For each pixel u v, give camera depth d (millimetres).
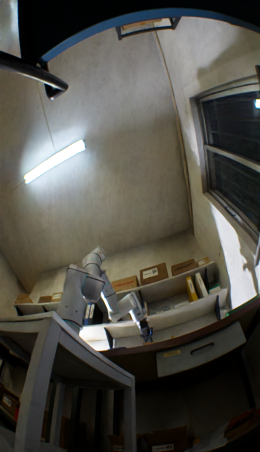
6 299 2481
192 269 1561
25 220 2420
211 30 467
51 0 93
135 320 1042
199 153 1449
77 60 1458
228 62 505
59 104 1706
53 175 2128
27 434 65
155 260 2276
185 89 1212
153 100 1764
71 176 2155
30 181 2089
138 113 1838
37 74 174
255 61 324
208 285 1519
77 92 1665
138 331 1418
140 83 1664
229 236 1143
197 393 810
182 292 1684
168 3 120
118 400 914
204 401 727
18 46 1107
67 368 439
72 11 120
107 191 2275
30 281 3095
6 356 1021
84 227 2510
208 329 639
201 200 1711
